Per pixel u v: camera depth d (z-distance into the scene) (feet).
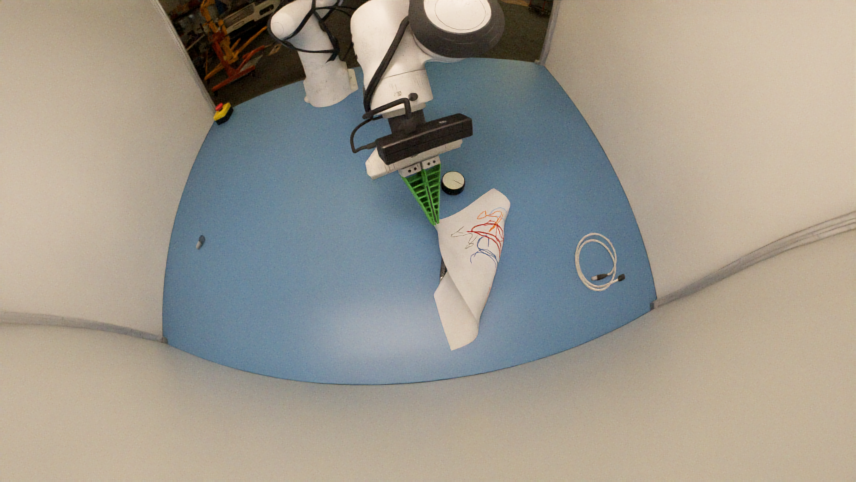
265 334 1.375
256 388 0.800
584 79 2.005
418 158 1.192
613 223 1.716
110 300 0.614
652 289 1.462
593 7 1.280
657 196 1.409
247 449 0.218
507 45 7.320
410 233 1.689
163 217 1.542
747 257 0.459
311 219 1.735
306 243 1.658
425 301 1.506
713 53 0.402
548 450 0.251
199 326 1.325
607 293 1.484
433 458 0.317
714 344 0.219
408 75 0.930
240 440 0.242
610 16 1.147
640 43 1.000
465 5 0.553
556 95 2.392
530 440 0.316
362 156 1.966
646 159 1.468
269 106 2.383
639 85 1.261
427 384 1.208
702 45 0.448
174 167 1.705
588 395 0.441
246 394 0.639
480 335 1.415
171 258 1.563
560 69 2.373
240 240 1.663
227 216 1.758
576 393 0.496
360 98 2.302
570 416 0.362
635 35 1.002
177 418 0.186
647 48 0.955
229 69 6.303
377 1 0.731
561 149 2.021
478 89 2.353
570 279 1.542
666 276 1.326
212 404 0.374
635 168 1.638
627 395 0.317
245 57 7.923
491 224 1.618
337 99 2.261
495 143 2.022
